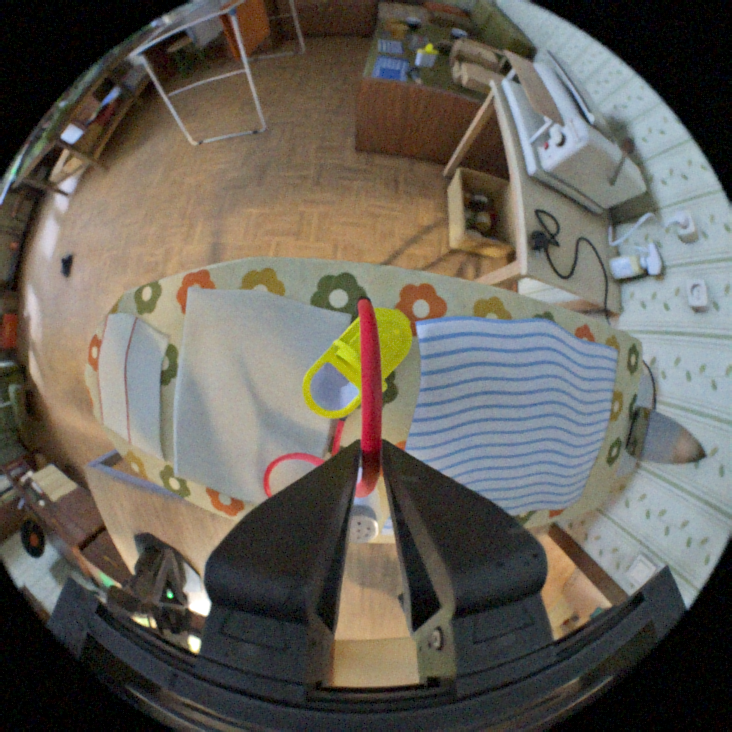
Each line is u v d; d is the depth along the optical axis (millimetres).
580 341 308
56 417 1158
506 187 1033
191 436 307
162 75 668
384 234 1119
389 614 424
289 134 1023
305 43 853
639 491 341
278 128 1013
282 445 312
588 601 1073
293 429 310
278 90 956
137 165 967
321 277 291
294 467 315
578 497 344
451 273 1149
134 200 1013
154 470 313
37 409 1138
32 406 1130
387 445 96
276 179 1063
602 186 319
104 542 746
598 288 477
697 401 207
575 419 323
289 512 51
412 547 67
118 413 300
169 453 310
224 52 796
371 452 92
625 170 221
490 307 300
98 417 300
